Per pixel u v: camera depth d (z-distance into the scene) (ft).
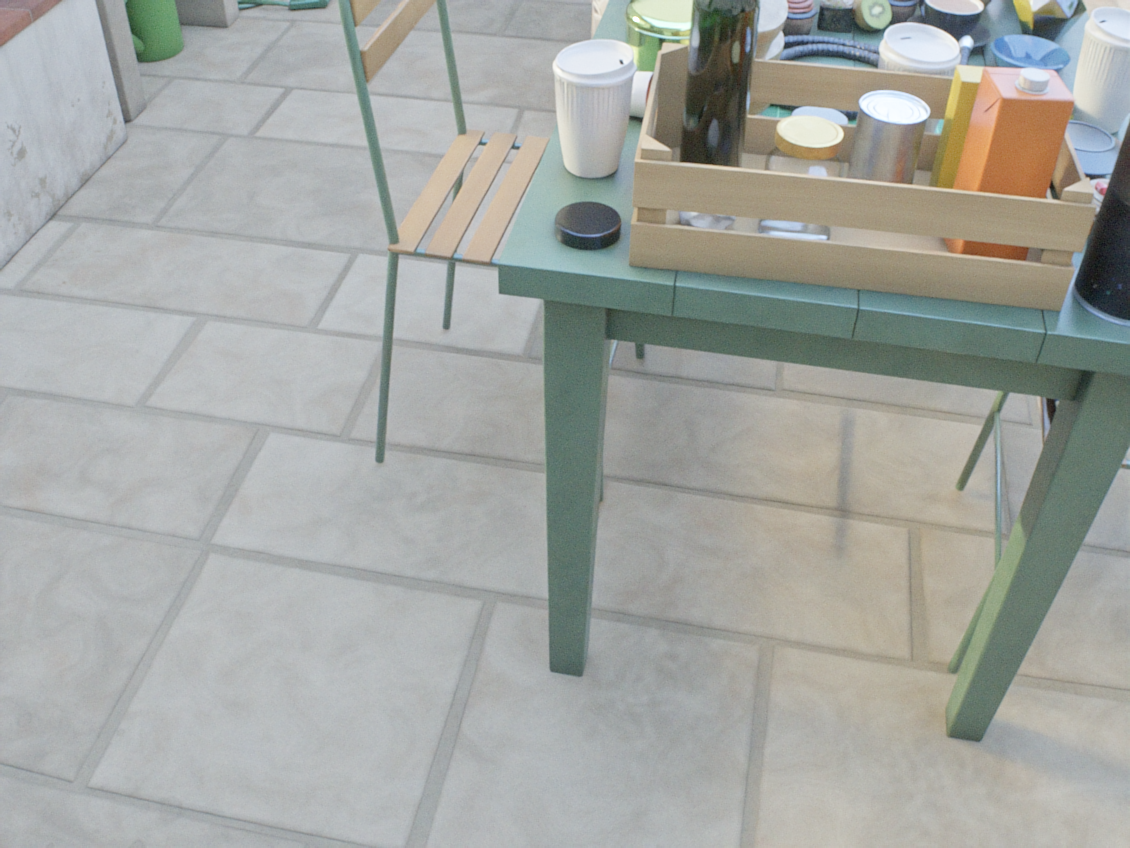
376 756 5.213
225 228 8.600
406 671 5.573
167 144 9.620
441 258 5.613
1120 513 6.345
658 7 4.889
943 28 5.117
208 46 11.154
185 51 11.072
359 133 9.732
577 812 5.001
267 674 5.555
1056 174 3.779
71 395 7.148
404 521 6.328
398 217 8.702
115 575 6.027
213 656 5.634
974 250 3.733
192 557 6.126
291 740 5.274
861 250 3.631
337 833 4.919
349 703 5.431
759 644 5.705
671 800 5.042
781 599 5.907
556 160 4.371
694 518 6.340
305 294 7.947
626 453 6.748
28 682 5.499
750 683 5.511
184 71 10.723
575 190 4.202
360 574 6.056
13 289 8.047
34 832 4.897
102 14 9.287
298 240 8.476
